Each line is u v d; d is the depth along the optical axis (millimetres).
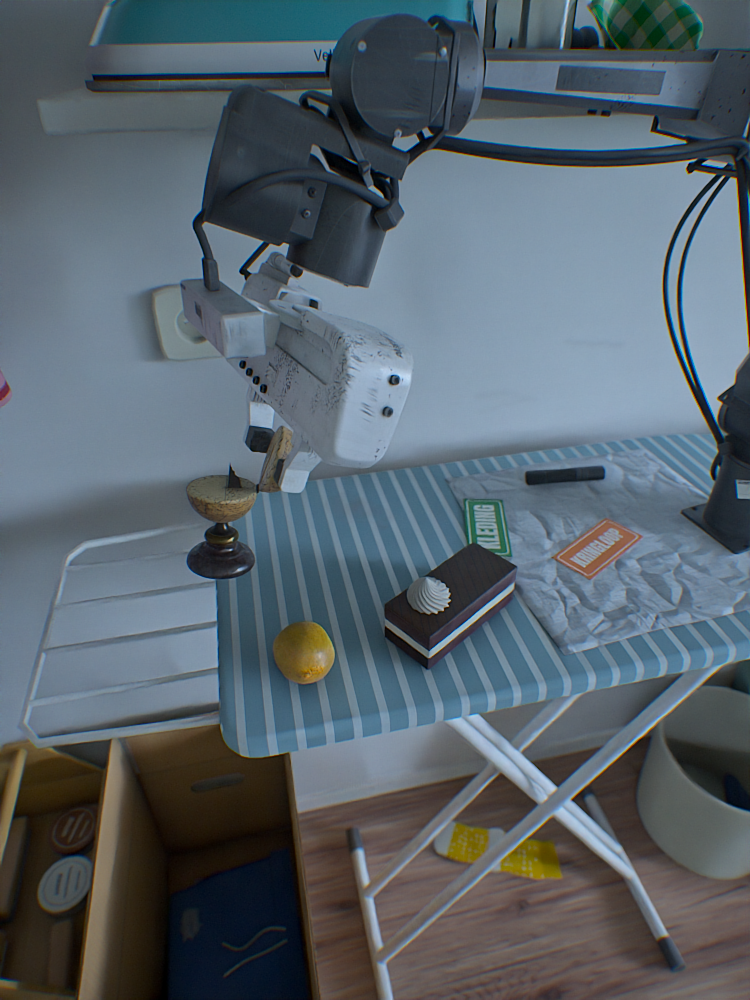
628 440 831
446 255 724
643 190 731
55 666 946
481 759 1347
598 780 1352
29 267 639
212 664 1016
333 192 365
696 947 1099
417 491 741
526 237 732
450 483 752
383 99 338
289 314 390
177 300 670
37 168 593
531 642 549
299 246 382
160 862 1147
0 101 560
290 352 409
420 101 343
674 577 614
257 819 1229
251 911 1100
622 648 543
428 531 678
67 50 550
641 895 1145
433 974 1071
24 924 929
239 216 356
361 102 336
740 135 395
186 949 1049
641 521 687
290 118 340
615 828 1268
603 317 813
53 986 843
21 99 562
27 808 1044
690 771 1358
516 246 736
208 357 713
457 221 705
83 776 1033
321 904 1162
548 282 770
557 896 1168
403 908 1154
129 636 578
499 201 703
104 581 878
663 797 1170
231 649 547
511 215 714
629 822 1278
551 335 812
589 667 526
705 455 798
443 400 832
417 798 1324
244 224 362
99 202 620
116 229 636
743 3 644
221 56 447
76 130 412
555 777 1359
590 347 835
